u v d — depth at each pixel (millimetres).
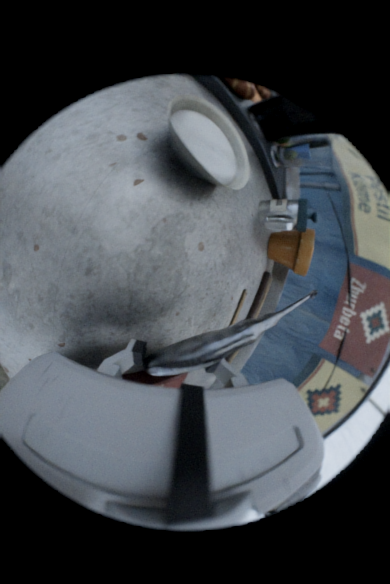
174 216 88
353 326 170
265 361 560
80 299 67
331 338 251
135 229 74
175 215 88
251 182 125
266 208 152
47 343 52
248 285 253
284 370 459
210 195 97
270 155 91
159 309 120
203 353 73
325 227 295
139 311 106
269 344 550
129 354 76
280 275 349
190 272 127
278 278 355
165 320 132
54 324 55
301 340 424
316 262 369
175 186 73
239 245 168
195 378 287
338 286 281
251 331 69
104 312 84
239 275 204
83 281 64
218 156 57
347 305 204
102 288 76
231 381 69
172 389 52
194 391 51
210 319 195
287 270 328
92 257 63
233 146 55
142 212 71
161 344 143
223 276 171
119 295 88
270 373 513
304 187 295
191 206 92
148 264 94
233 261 173
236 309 251
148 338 126
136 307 102
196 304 155
